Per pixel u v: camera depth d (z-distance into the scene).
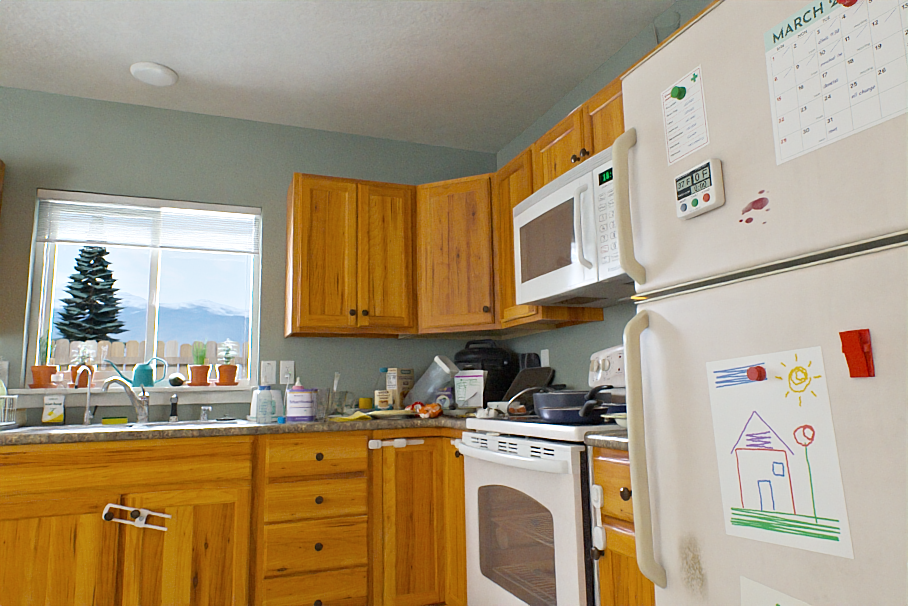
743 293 0.977
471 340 3.290
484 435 2.109
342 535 2.437
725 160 1.021
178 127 3.034
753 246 0.962
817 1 0.872
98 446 2.192
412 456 2.616
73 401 2.694
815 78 0.871
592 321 2.667
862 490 0.789
